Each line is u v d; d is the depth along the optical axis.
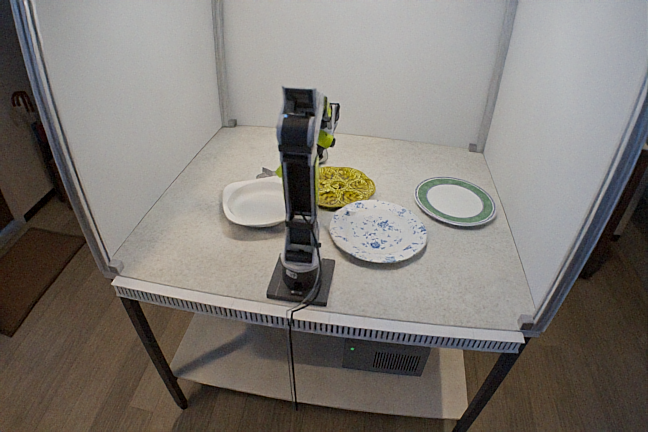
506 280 0.956
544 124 0.937
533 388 1.519
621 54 0.585
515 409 1.442
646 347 1.668
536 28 1.002
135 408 1.351
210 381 1.264
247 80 1.496
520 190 1.080
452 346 0.838
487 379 1.016
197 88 1.319
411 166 1.401
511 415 1.420
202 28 1.267
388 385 1.300
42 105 0.626
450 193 1.255
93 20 0.729
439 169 1.397
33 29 0.549
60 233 2.135
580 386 1.515
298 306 0.863
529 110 1.048
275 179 1.196
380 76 1.427
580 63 0.745
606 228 1.842
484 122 1.447
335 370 1.341
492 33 1.268
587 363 1.613
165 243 1.000
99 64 0.785
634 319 1.824
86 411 1.302
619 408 1.408
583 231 0.654
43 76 0.595
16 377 1.353
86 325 1.639
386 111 1.508
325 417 1.410
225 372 1.299
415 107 1.482
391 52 1.366
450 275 0.965
